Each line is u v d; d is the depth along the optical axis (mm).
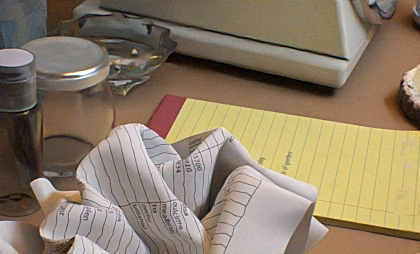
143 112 751
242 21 795
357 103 786
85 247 492
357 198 658
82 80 630
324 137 725
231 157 589
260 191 544
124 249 544
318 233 578
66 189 655
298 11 775
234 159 588
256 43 798
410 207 651
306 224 558
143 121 740
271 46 794
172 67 820
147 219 556
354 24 795
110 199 557
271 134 724
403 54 871
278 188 546
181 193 579
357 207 649
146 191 548
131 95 773
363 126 754
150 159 591
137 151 551
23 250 579
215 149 579
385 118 768
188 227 550
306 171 683
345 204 651
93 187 554
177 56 838
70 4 919
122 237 538
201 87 793
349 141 722
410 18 941
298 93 794
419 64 809
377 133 735
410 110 763
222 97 780
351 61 793
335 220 637
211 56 809
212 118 739
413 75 793
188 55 819
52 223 526
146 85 789
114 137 553
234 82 804
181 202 550
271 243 540
